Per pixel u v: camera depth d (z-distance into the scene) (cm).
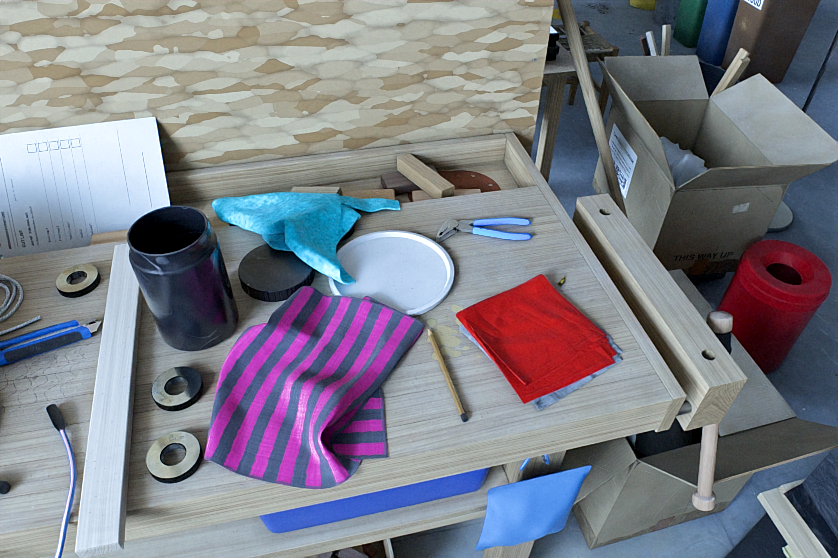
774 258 183.8
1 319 85.1
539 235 101.6
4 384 77.6
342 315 86.8
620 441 125.8
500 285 92.8
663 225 186.5
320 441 68.7
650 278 94.5
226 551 96.1
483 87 117.6
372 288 91.3
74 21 92.0
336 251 97.7
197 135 110.1
